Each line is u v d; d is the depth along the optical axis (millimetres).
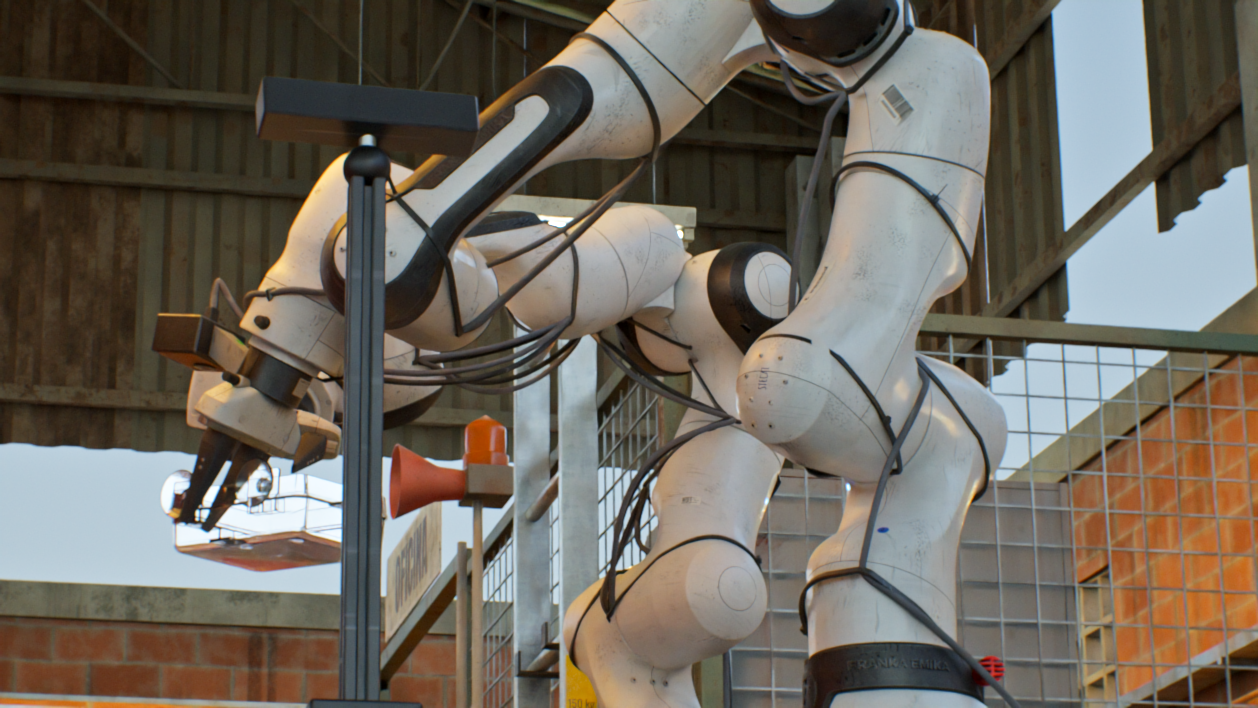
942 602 2333
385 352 2881
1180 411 11792
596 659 3044
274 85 1783
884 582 2308
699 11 2468
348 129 1789
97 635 15116
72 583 15137
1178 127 12505
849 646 2306
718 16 2471
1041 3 14134
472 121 1804
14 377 15706
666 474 3099
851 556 2330
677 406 4752
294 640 15330
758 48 2484
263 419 2556
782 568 4722
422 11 16831
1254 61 11296
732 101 17104
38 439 15671
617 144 2482
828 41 2393
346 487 1724
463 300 2494
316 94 1786
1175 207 12700
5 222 15976
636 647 3016
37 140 16112
